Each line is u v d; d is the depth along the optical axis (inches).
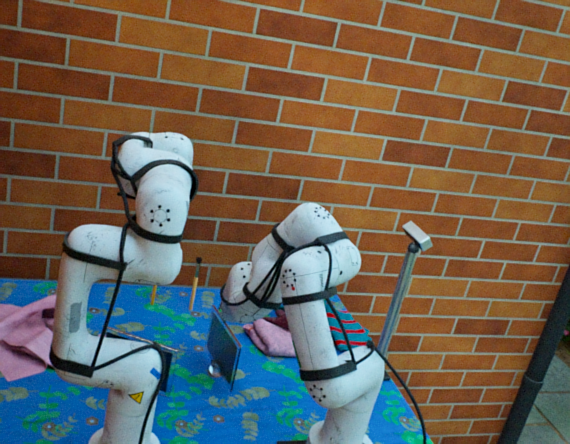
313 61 74.78
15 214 72.87
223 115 74.56
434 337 96.45
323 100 77.00
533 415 131.56
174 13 68.75
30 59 66.88
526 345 102.12
